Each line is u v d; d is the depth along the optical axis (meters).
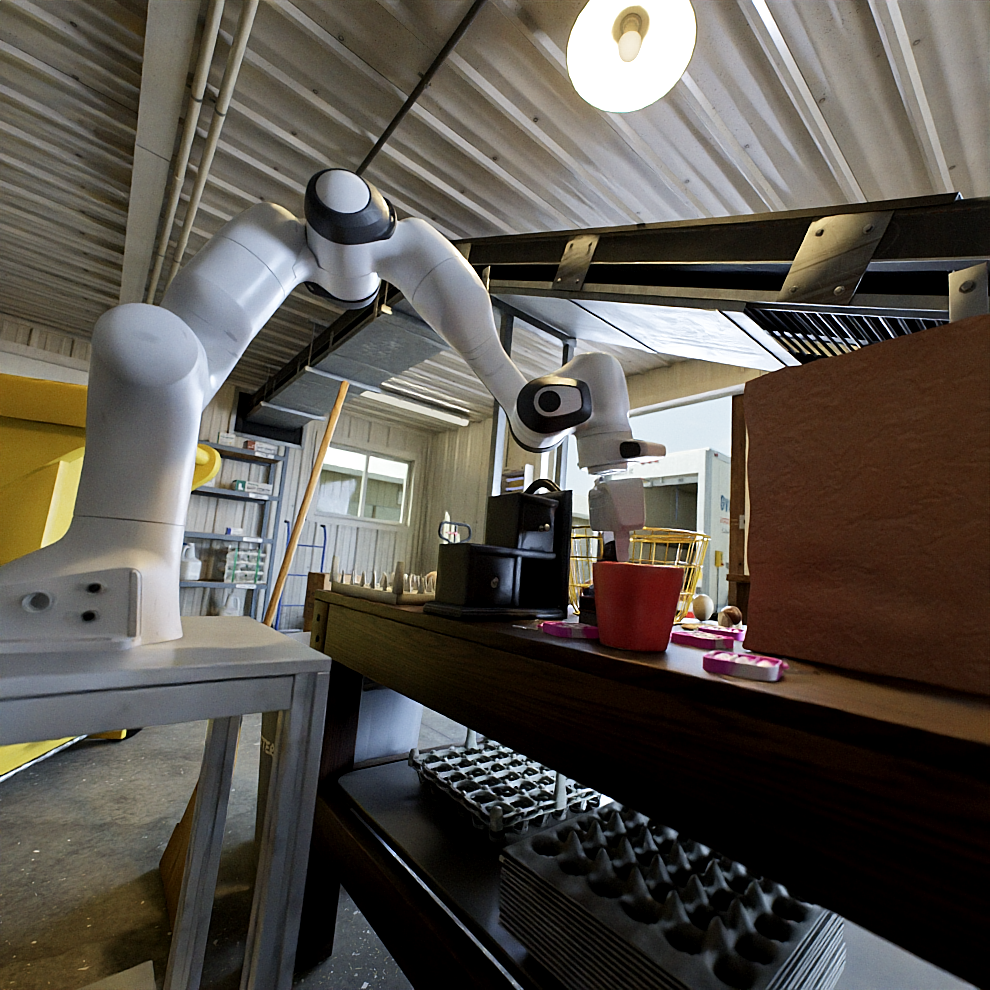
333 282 0.744
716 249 1.065
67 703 0.416
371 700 1.279
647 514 8.953
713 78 1.529
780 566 0.590
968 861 0.286
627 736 0.464
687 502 9.892
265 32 1.501
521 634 0.615
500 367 0.834
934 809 0.299
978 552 0.449
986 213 0.735
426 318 0.756
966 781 0.291
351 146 1.873
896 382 0.516
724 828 0.387
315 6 1.419
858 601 0.519
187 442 0.603
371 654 0.880
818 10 1.346
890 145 1.719
